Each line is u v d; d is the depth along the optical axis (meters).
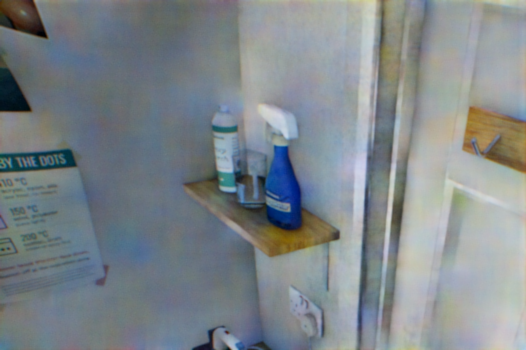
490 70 0.736
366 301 1.057
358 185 0.906
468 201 0.860
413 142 0.897
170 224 1.167
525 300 0.842
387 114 0.848
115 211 1.065
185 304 1.301
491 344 0.928
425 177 0.904
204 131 1.113
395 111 0.857
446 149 0.846
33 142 0.904
